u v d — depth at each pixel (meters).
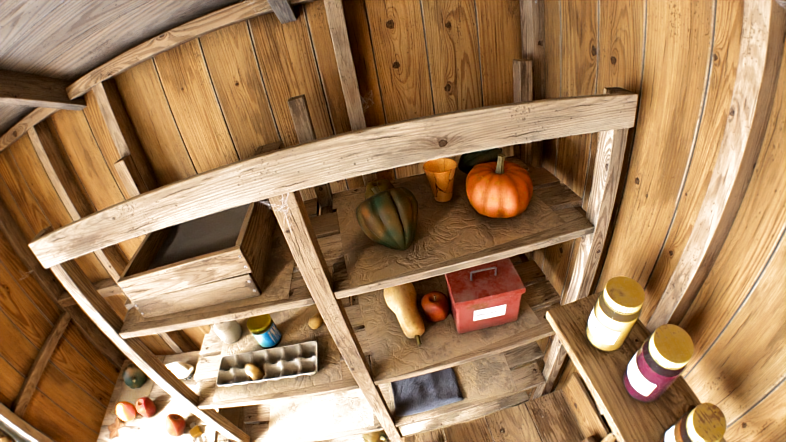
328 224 0.738
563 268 0.953
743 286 0.340
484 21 0.735
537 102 0.414
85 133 0.648
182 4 0.500
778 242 0.272
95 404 0.915
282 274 0.616
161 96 0.671
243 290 0.561
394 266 0.592
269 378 0.769
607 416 0.422
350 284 0.570
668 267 0.514
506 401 1.289
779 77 0.213
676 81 0.394
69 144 0.645
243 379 0.785
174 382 0.665
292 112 0.690
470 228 0.649
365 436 1.168
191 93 0.691
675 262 0.493
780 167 0.249
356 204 0.789
